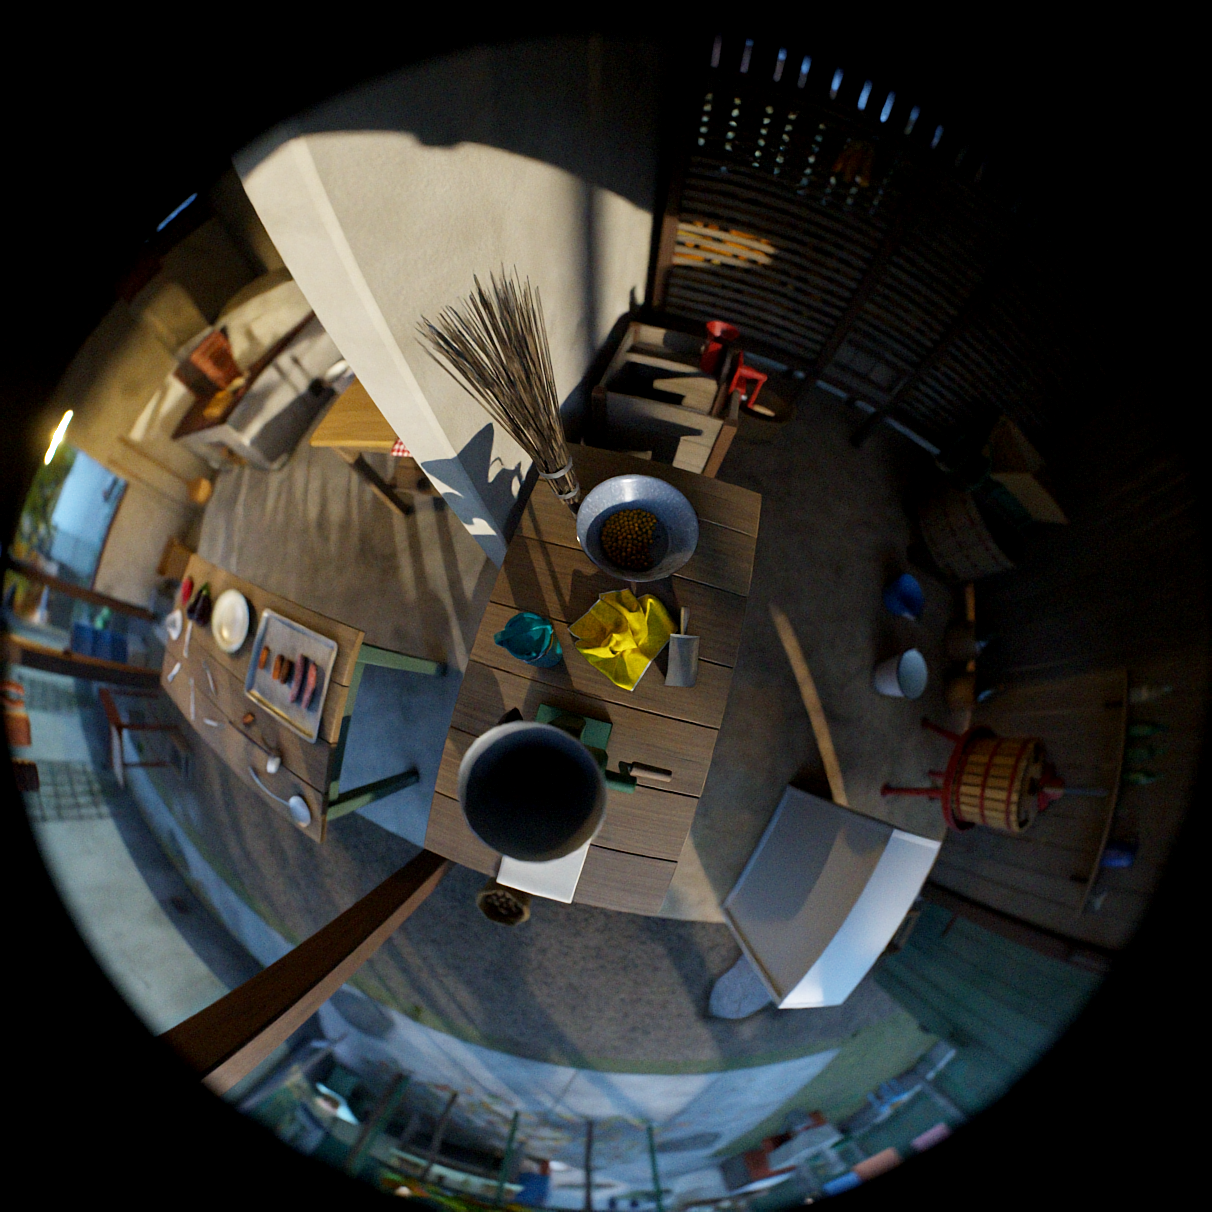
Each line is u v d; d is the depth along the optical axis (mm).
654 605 850
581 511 819
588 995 1227
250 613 835
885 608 1687
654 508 898
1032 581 1107
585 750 368
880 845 774
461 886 1358
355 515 1727
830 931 717
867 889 706
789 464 1851
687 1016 1184
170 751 1221
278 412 1522
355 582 1644
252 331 937
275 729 766
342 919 520
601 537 884
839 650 1631
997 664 1363
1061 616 851
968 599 1732
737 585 883
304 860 1303
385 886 754
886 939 652
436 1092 797
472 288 370
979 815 842
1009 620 1302
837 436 1934
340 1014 976
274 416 1504
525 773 479
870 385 1384
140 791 1118
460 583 1652
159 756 1276
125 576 986
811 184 527
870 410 2039
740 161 458
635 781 539
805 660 1617
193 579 855
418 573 1660
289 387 1498
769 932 968
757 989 1223
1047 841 553
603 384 1041
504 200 263
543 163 235
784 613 1661
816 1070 899
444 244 252
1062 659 816
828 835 1045
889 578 1727
